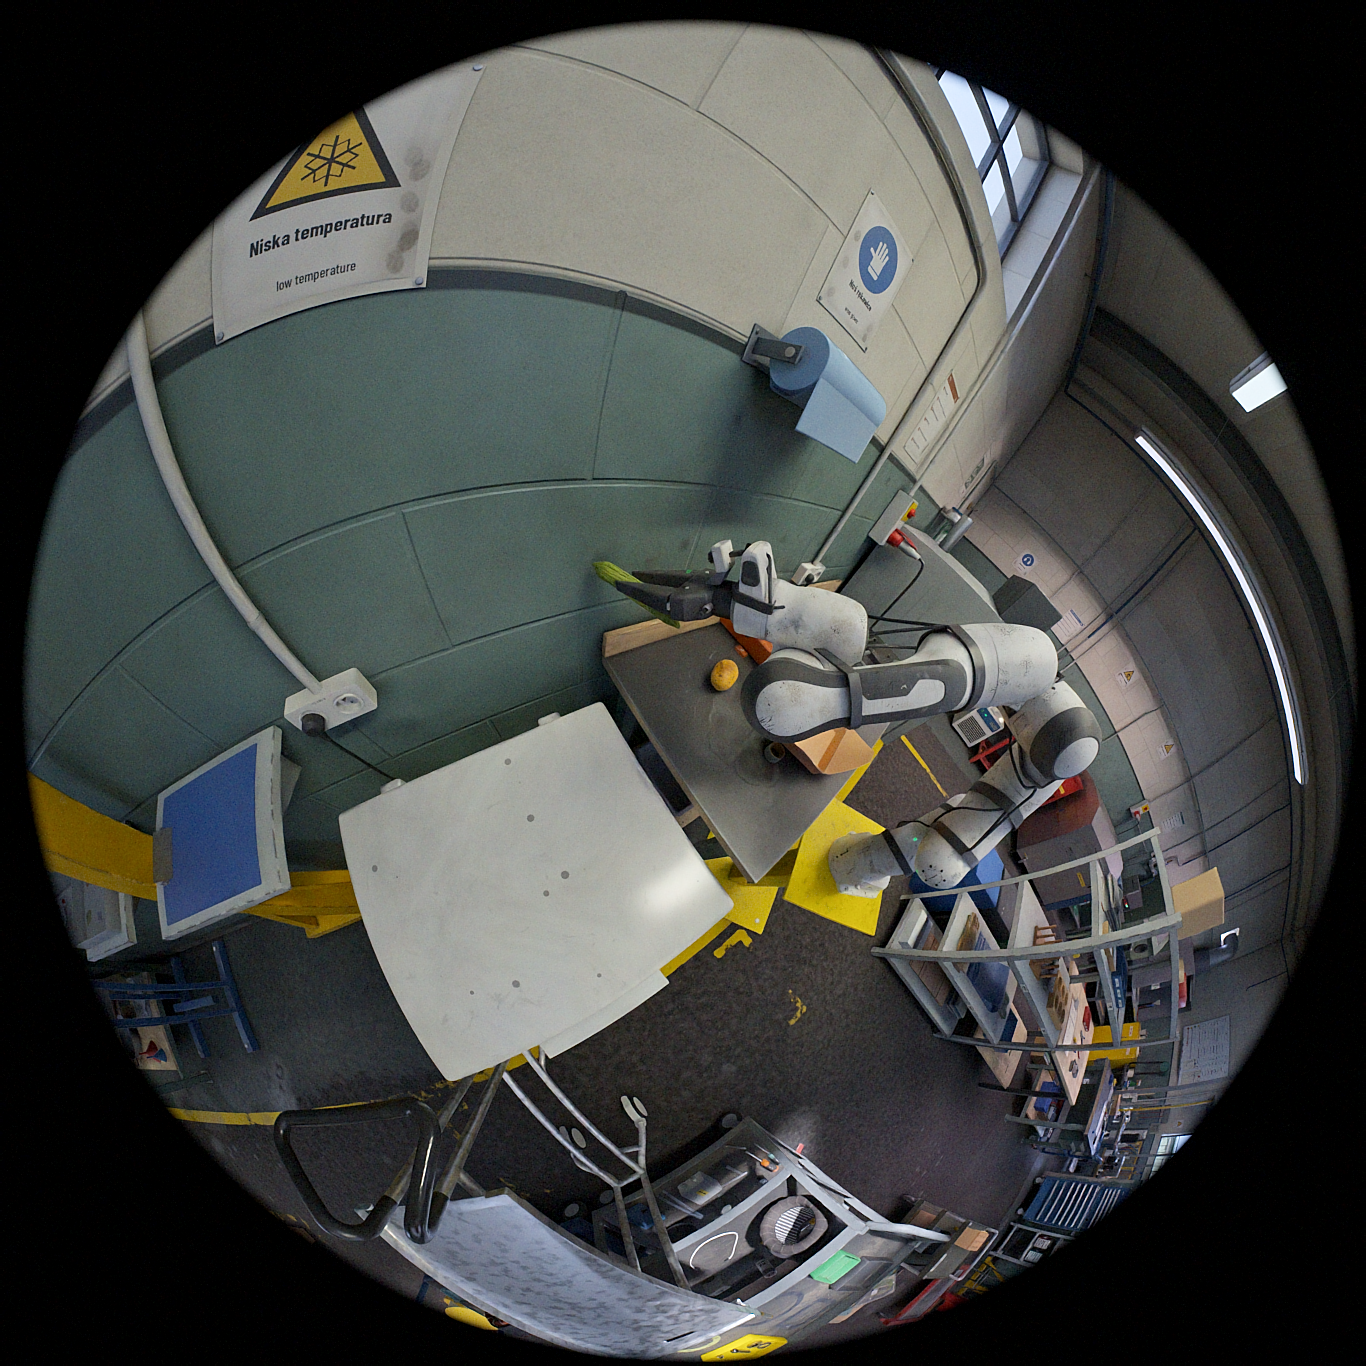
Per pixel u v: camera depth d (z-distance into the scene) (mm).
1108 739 1355
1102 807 1124
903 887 1400
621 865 443
